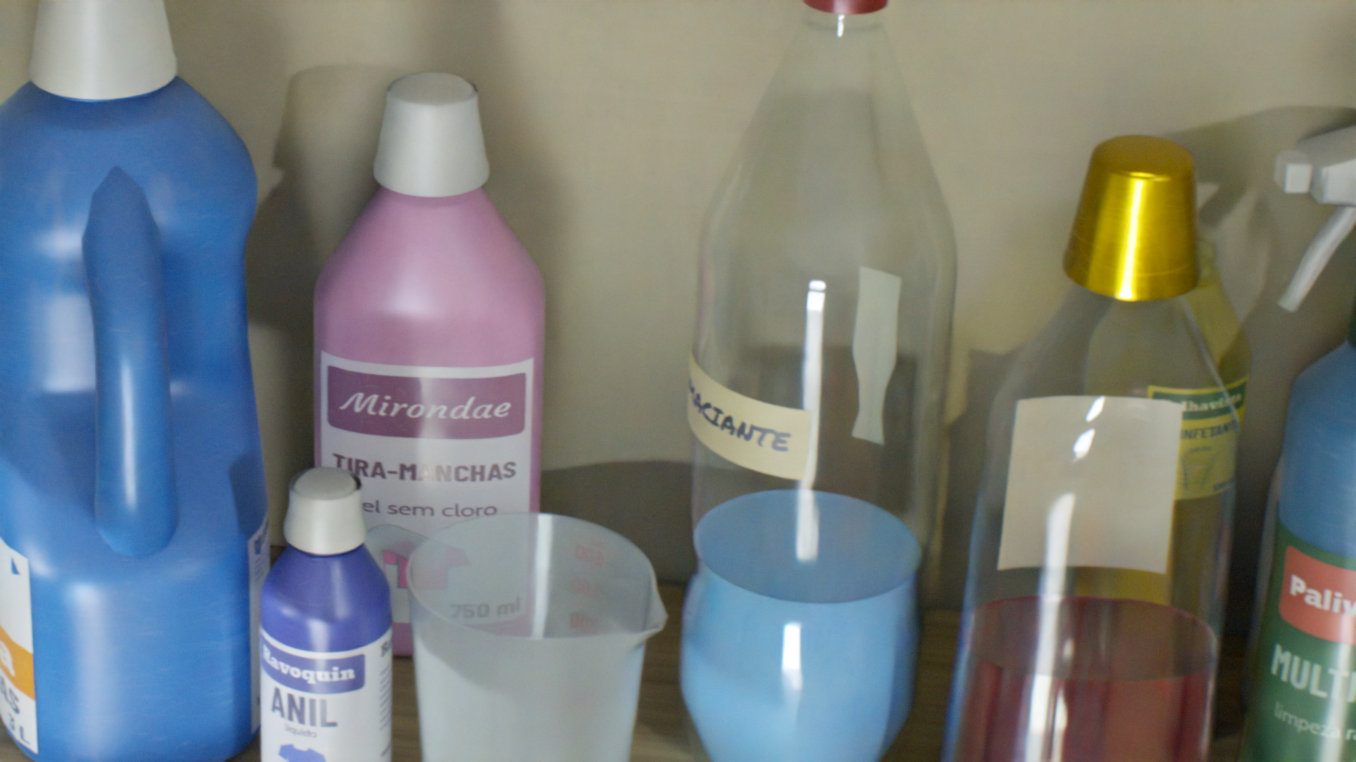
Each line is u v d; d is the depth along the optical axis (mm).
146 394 1231
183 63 1392
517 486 1351
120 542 1258
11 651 1294
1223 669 1373
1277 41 1290
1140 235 1120
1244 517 1377
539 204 1385
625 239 1384
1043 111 1322
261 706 1278
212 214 1265
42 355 1281
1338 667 1195
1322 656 1197
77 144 1257
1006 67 1318
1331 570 1182
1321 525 1179
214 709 1292
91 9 1250
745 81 1343
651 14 1340
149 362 1229
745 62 1340
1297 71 1294
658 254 1384
